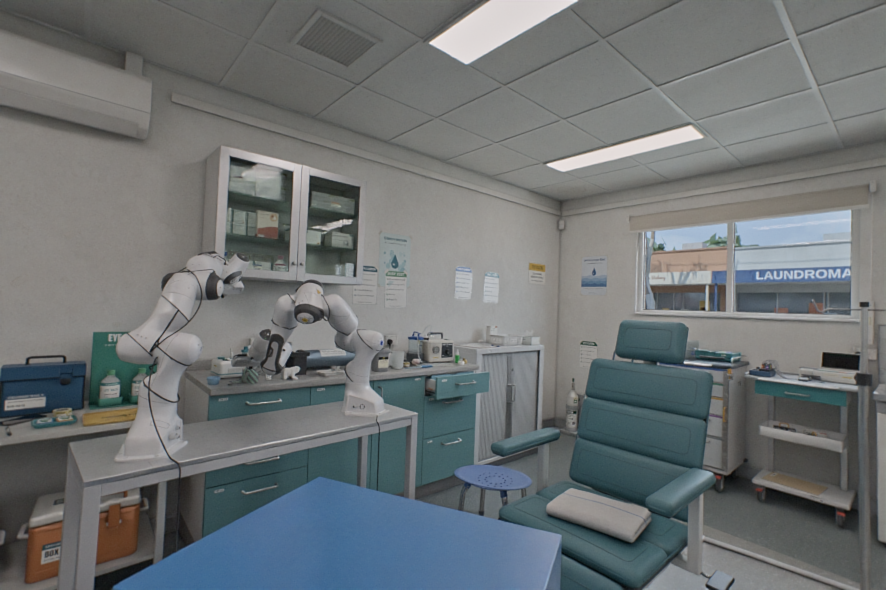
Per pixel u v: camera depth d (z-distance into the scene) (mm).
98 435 2151
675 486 1316
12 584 1671
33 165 1995
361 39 2006
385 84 2441
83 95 1957
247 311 2629
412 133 3133
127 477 1200
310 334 2903
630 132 2966
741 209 3488
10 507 1952
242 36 2031
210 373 2353
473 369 3104
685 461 1614
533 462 3645
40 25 2015
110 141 2180
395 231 3369
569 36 1949
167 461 1293
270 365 1922
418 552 738
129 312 2233
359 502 918
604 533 1419
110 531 1818
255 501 2107
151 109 2295
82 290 2108
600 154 3370
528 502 1651
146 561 2087
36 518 1682
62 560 1395
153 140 2302
